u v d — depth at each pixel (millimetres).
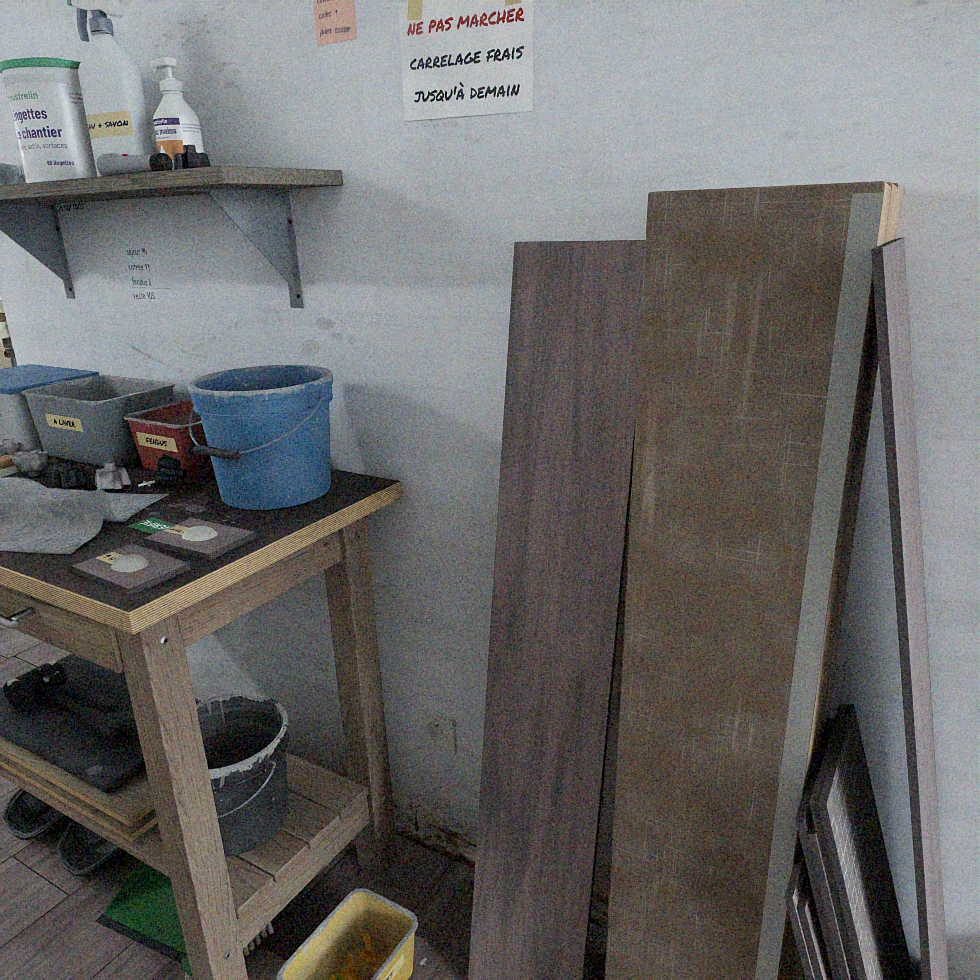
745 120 893
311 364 1362
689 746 932
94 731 1531
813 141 864
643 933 1036
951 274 836
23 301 1764
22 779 1509
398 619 1445
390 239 1196
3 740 1546
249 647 1719
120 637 1006
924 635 902
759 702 872
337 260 1262
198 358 1512
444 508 1305
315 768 1511
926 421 891
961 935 1060
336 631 1372
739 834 925
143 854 1319
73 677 1717
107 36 1240
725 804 925
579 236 1038
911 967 1039
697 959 1000
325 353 1337
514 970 1248
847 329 736
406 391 1271
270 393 1126
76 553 1069
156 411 1452
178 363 1548
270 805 1319
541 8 973
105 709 1599
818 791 836
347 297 1274
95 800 1375
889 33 800
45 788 1466
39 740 1510
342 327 1299
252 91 1246
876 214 702
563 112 999
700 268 793
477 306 1152
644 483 881
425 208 1147
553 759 1158
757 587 842
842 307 734
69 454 1481
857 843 893
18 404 1528
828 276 734
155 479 1288
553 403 1081
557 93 995
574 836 1156
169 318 1520
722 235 775
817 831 827
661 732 948
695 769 935
